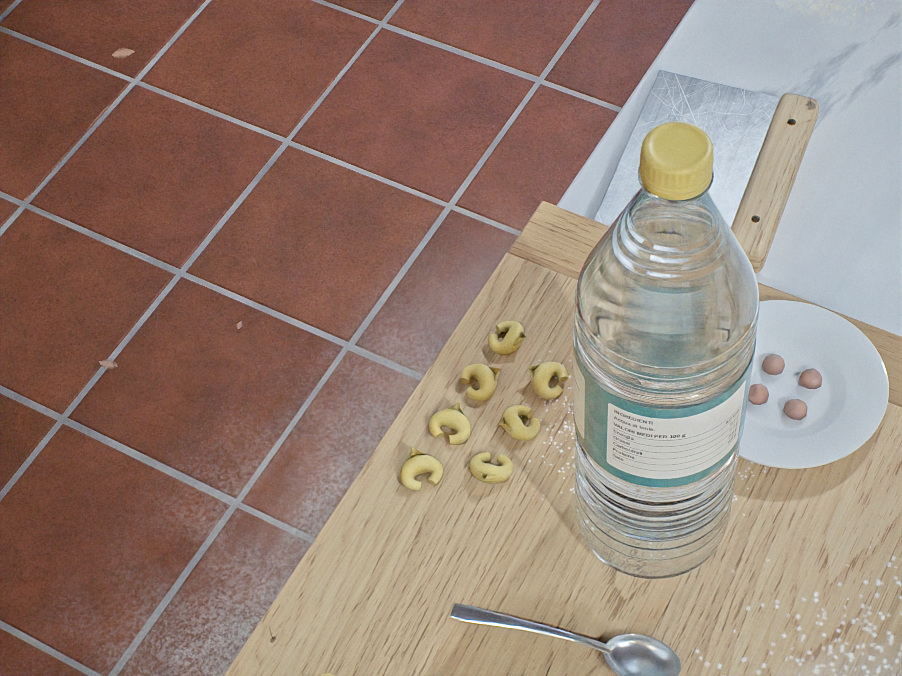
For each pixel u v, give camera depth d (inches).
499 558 38.82
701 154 29.04
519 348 42.20
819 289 43.96
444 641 37.69
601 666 37.15
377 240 89.58
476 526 39.34
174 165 93.40
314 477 81.30
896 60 48.52
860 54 48.73
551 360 41.94
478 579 38.54
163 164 93.49
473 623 37.91
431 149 93.11
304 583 38.71
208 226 90.74
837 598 37.80
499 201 90.70
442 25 98.66
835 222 45.21
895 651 37.00
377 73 96.68
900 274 44.10
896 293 43.76
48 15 100.86
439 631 37.84
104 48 99.00
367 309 86.97
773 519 39.04
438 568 38.75
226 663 75.90
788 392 40.76
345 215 90.69
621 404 32.82
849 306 43.59
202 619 77.23
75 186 92.88
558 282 43.33
